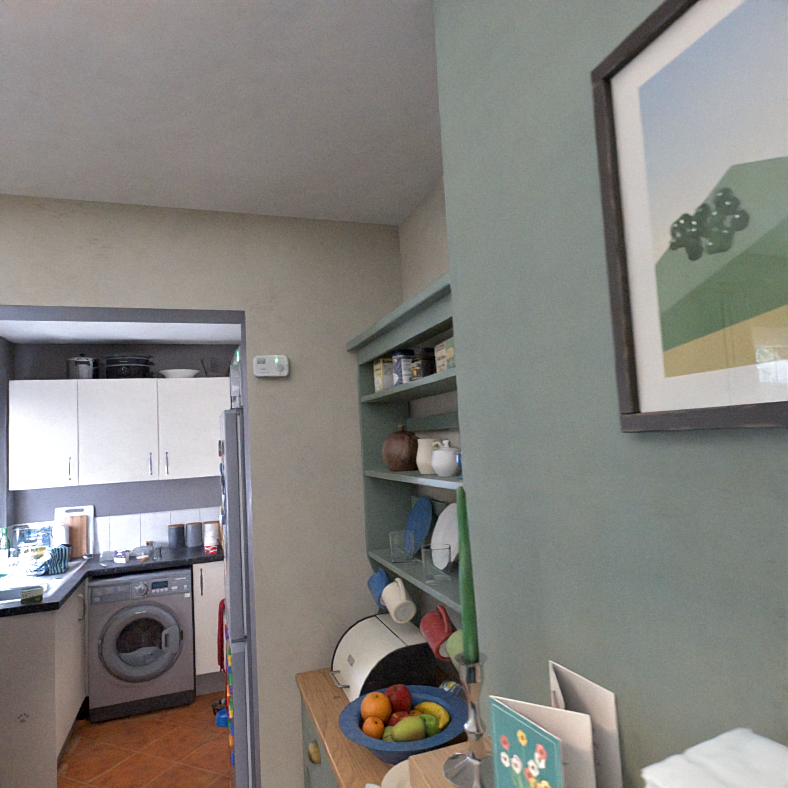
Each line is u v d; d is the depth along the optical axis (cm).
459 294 91.0
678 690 50.9
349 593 199.2
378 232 215.5
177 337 411.9
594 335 60.4
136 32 110.6
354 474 203.7
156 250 188.2
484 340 83.5
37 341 398.9
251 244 198.9
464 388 90.2
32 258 175.8
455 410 174.7
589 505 61.9
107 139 147.7
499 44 77.3
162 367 432.4
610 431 58.5
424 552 188.7
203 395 410.1
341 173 173.5
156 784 275.7
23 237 175.5
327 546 198.1
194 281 191.3
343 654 179.6
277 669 188.8
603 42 58.0
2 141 146.0
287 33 113.1
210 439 408.9
